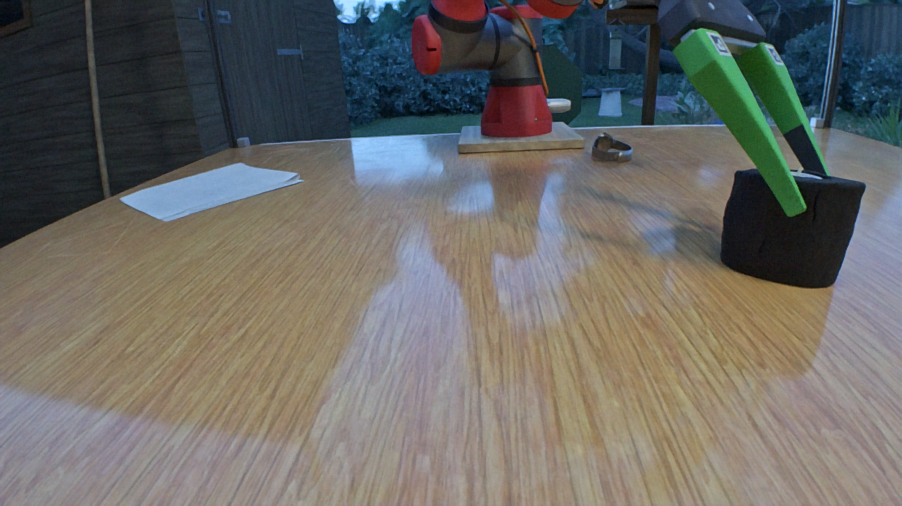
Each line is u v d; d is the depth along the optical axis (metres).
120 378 0.231
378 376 0.226
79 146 1.668
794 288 0.279
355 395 0.213
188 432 0.193
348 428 0.194
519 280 0.314
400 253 0.370
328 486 0.166
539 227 0.408
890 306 0.249
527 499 0.157
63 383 0.226
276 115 2.232
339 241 0.403
